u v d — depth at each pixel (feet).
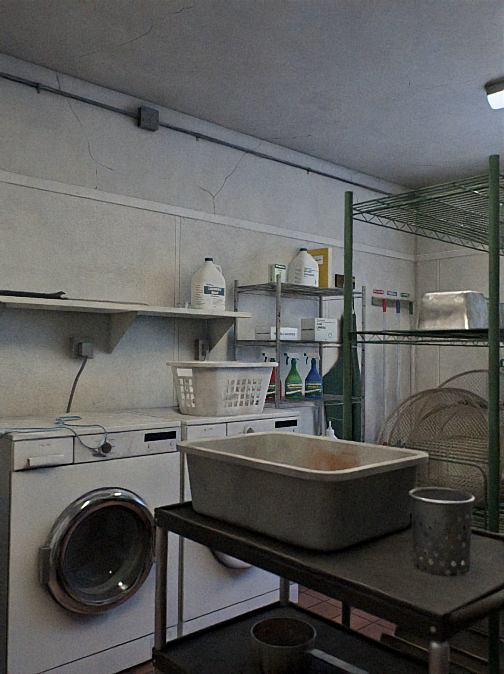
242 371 8.974
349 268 5.580
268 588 9.175
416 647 5.310
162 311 9.312
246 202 11.798
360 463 4.942
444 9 7.471
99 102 9.713
